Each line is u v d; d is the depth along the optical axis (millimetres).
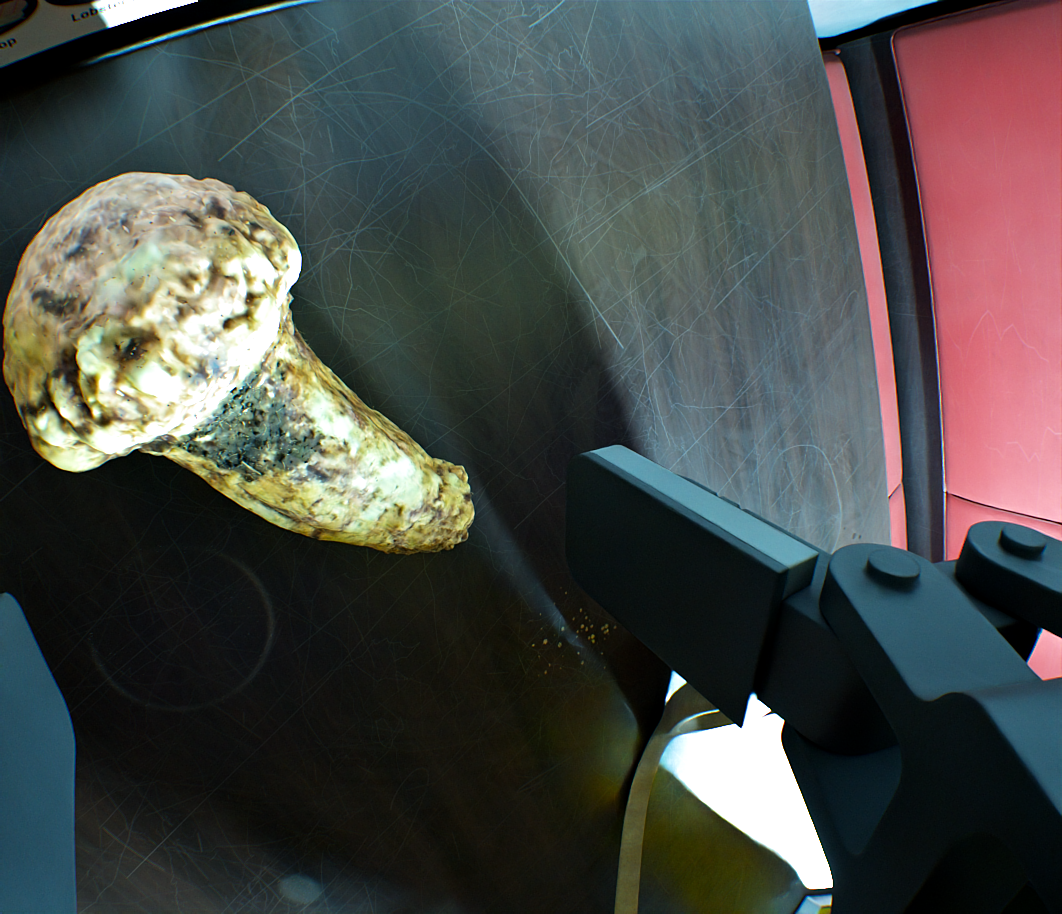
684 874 333
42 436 100
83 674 155
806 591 61
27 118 125
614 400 239
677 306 248
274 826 194
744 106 250
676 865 326
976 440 780
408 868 227
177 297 99
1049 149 539
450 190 190
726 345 267
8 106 122
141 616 163
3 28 97
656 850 312
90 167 137
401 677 211
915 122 658
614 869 296
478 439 211
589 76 208
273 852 195
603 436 240
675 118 232
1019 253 624
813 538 331
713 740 317
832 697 56
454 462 208
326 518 150
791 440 304
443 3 177
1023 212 598
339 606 195
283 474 137
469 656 225
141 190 102
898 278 830
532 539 230
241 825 187
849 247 305
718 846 345
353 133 171
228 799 184
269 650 185
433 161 186
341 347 182
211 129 151
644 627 79
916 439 926
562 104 205
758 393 284
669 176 235
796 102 267
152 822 171
